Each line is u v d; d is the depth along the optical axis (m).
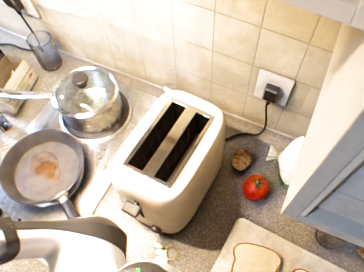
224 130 0.645
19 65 0.781
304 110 0.744
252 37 0.624
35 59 0.897
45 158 0.737
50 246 0.352
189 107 0.630
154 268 0.326
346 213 0.324
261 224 0.732
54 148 0.751
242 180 0.779
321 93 0.433
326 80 0.434
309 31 0.564
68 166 0.733
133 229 0.700
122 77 0.892
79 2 0.716
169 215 0.582
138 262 0.325
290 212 0.349
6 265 0.639
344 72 0.301
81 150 0.727
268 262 0.670
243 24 0.605
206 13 0.616
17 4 0.770
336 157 0.231
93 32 0.792
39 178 0.713
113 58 0.856
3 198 0.696
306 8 0.240
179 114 0.667
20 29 0.902
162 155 0.576
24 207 0.692
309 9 0.240
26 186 0.701
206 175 0.645
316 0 0.231
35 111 0.816
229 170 0.788
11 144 0.766
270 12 0.561
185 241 0.698
